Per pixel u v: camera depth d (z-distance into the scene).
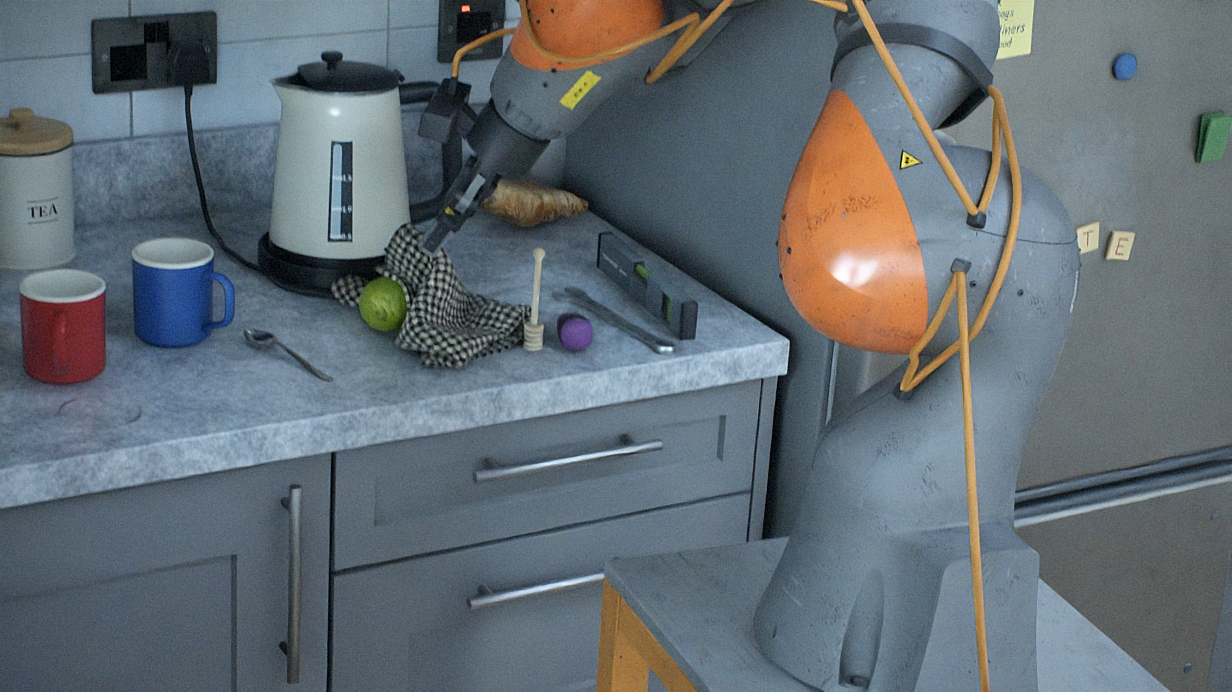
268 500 2.322
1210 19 2.568
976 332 1.872
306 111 2.561
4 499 2.161
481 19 2.908
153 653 2.329
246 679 2.386
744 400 2.576
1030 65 2.465
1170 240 2.661
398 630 2.457
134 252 2.413
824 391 2.578
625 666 2.189
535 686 2.585
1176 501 2.826
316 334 2.486
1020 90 2.470
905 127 1.903
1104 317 2.653
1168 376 2.740
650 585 2.141
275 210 2.619
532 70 2.334
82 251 2.667
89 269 2.617
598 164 2.937
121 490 2.238
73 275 2.358
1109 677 2.040
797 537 2.027
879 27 1.953
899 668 1.949
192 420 2.270
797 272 1.894
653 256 2.768
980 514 1.954
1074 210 2.570
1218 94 2.615
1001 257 1.863
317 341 2.469
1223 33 2.585
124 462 2.208
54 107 2.689
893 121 1.904
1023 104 2.479
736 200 2.672
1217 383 2.786
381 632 2.448
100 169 2.731
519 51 2.342
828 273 1.871
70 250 2.629
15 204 2.565
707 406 2.553
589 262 2.736
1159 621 2.891
